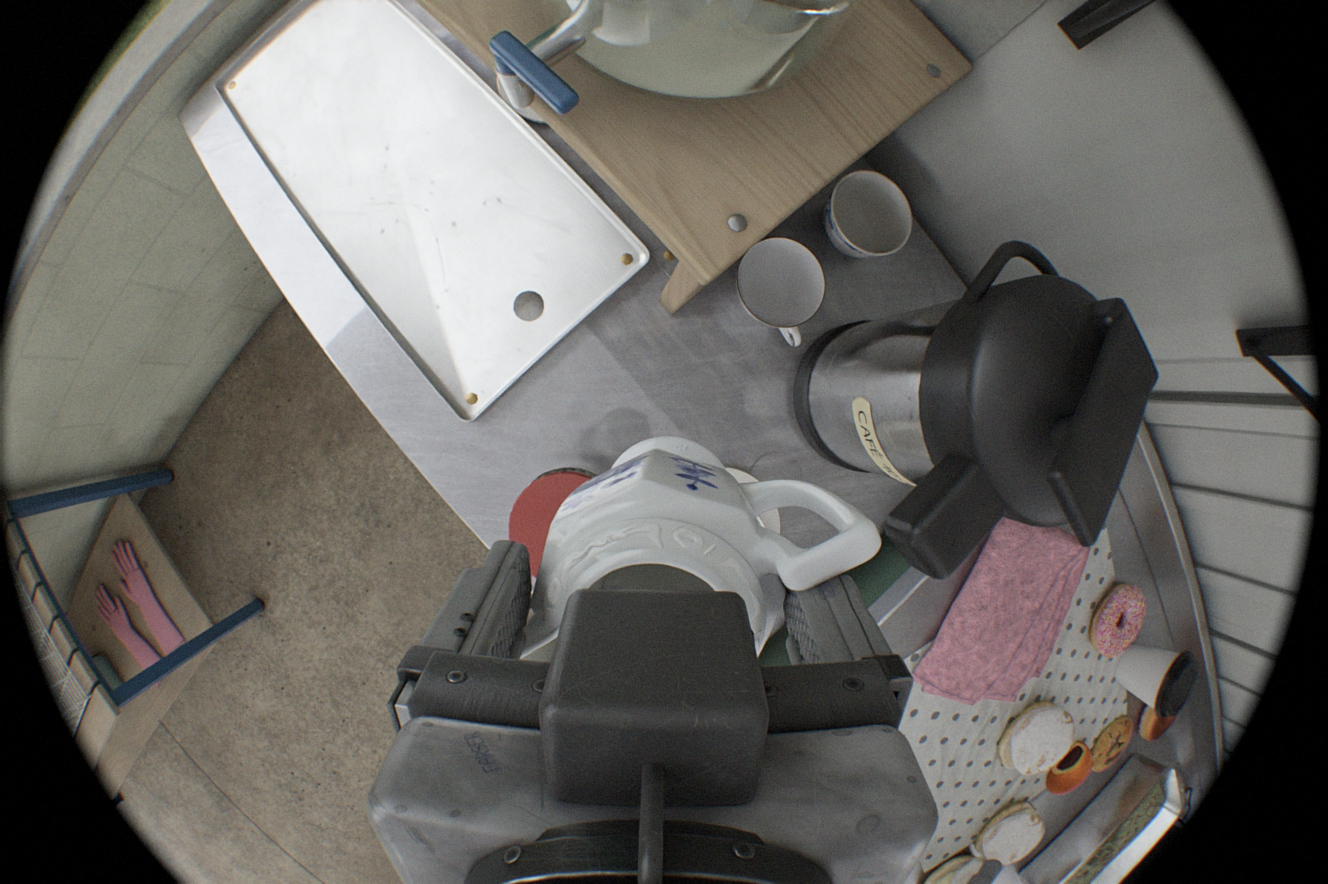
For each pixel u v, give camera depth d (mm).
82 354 710
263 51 547
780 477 630
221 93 540
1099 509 232
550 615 183
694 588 267
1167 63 212
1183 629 552
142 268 745
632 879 59
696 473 211
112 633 1098
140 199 622
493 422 603
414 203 582
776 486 230
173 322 954
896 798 76
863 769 84
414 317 589
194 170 699
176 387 1135
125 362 869
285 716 1373
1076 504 227
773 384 624
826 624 149
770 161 363
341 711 1387
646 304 610
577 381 608
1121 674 565
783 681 111
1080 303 288
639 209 362
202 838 1353
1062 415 283
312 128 564
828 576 166
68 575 1052
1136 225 349
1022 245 348
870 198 588
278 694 1369
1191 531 493
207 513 1330
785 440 628
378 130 573
